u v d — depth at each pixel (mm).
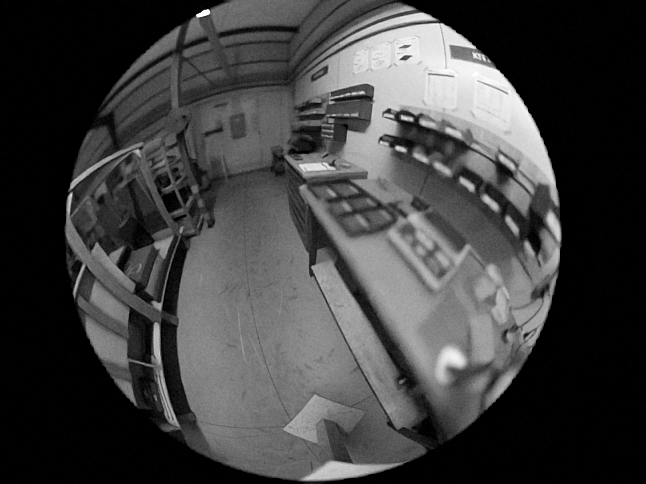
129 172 1372
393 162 845
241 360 717
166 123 611
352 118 944
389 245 460
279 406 463
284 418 378
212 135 2398
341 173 1050
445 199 558
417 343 215
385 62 395
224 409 320
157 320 497
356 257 421
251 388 549
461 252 298
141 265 588
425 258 349
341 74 821
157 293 644
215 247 1559
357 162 1225
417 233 405
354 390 574
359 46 413
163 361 408
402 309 291
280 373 687
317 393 573
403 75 380
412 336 232
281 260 1480
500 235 252
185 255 1413
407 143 607
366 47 381
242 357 738
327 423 324
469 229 441
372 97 707
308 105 1571
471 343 144
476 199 359
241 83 1761
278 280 1304
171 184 1180
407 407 273
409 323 259
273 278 1317
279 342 880
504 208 189
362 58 505
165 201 1199
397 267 391
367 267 394
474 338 150
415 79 337
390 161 867
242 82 1718
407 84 409
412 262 377
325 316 1062
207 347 721
